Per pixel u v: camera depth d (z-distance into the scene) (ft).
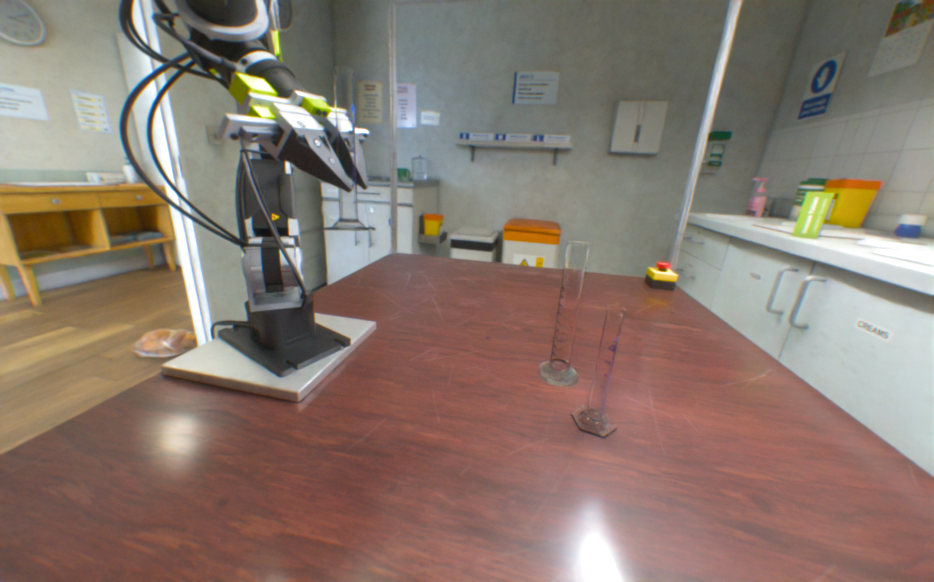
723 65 3.069
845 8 5.138
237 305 6.202
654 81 6.737
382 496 1.079
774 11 6.037
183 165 4.988
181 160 4.952
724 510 1.093
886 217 4.046
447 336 2.166
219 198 5.612
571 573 0.895
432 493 1.098
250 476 1.123
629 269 7.841
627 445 1.343
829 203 2.913
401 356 1.903
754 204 4.976
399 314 2.461
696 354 2.106
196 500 1.034
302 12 6.940
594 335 2.292
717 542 0.993
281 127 1.004
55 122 8.117
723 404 1.631
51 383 4.925
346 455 1.226
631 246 7.692
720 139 6.506
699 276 4.612
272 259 1.601
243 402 1.469
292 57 6.815
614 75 6.868
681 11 6.341
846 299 2.444
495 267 3.878
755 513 1.089
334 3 7.759
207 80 5.194
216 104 5.377
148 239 9.537
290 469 1.157
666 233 7.446
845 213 4.193
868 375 2.228
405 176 8.091
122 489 1.056
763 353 2.166
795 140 5.825
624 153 7.198
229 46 1.075
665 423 1.479
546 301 2.883
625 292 3.235
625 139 6.792
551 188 7.754
